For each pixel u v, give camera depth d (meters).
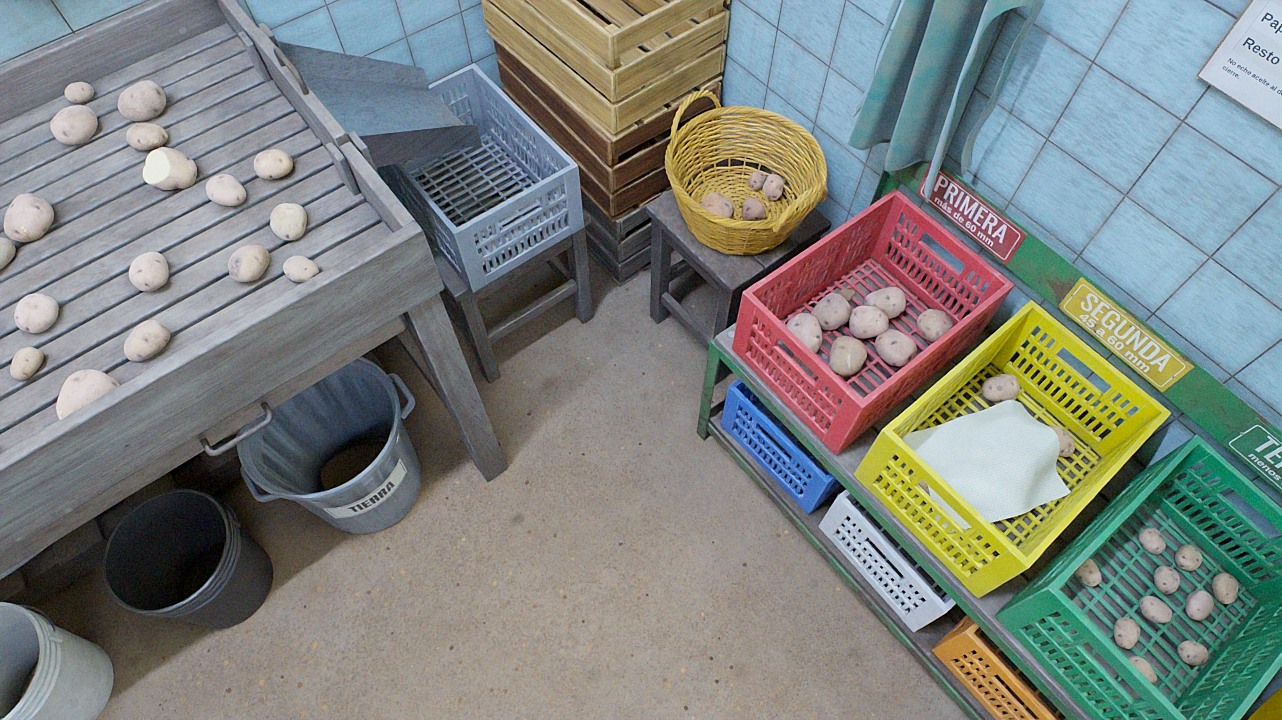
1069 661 1.144
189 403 1.035
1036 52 1.137
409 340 1.820
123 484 1.086
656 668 1.648
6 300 1.121
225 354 1.016
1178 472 1.270
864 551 1.574
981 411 1.424
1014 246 1.330
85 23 1.318
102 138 1.292
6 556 1.031
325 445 1.823
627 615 1.703
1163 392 1.243
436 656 1.653
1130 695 1.189
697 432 1.921
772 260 1.639
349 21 1.648
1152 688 1.019
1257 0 0.858
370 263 1.075
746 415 1.819
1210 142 1.003
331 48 1.665
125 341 1.055
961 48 1.174
